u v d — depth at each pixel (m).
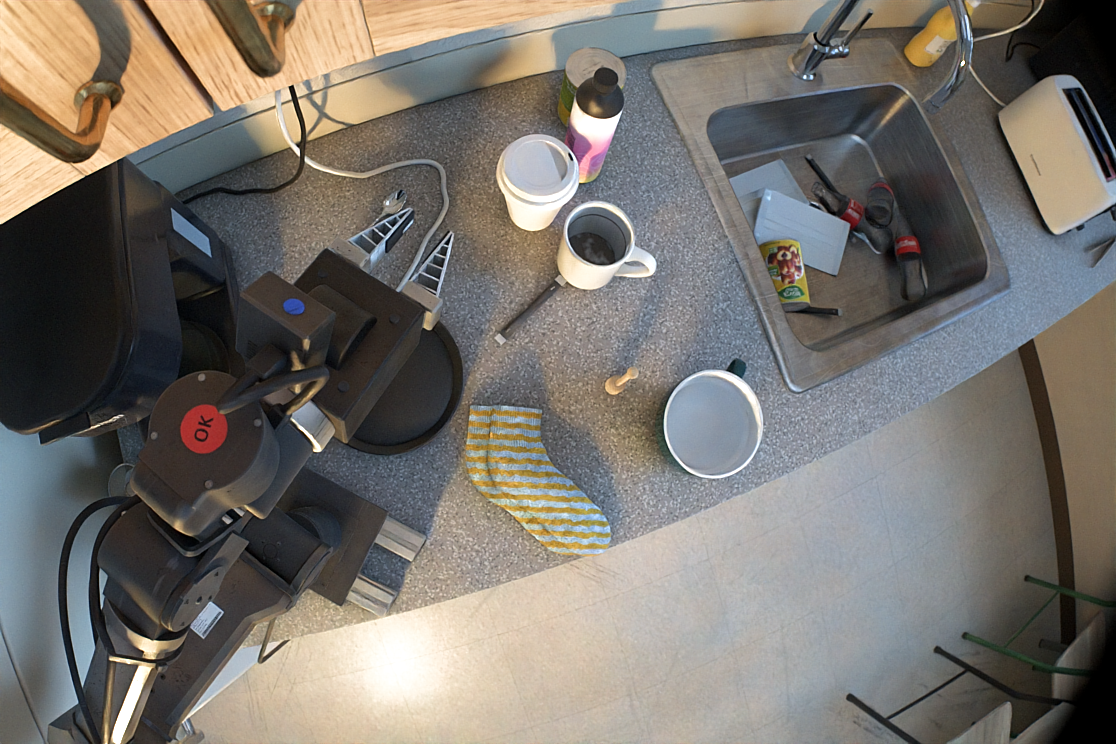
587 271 0.672
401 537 0.666
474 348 0.734
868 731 1.426
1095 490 1.289
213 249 0.679
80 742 0.305
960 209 0.793
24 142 0.187
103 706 0.276
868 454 1.596
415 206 0.767
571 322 0.739
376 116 0.786
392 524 0.668
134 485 0.247
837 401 0.720
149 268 0.486
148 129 0.221
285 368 0.281
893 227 0.944
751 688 1.477
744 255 0.751
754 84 0.802
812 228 0.915
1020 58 0.848
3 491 0.507
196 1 0.167
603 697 1.484
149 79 0.193
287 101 0.689
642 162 0.778
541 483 0.690
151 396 0.489
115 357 0.414
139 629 0.281
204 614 0.470
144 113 0.210
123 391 0.442
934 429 1.605
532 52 0.745
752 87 0.801
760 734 1.446
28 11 0.131
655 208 0.766
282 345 0.272
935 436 1.601
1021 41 0.860
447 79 0.753
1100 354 1.223
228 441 0.260
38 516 0.557
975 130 0.803
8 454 0.536
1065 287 0.750
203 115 0.229
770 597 1.527
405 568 0.688
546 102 0.794
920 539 1.542
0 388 0.408
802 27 0.808
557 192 0.634
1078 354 1.332
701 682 1.486
